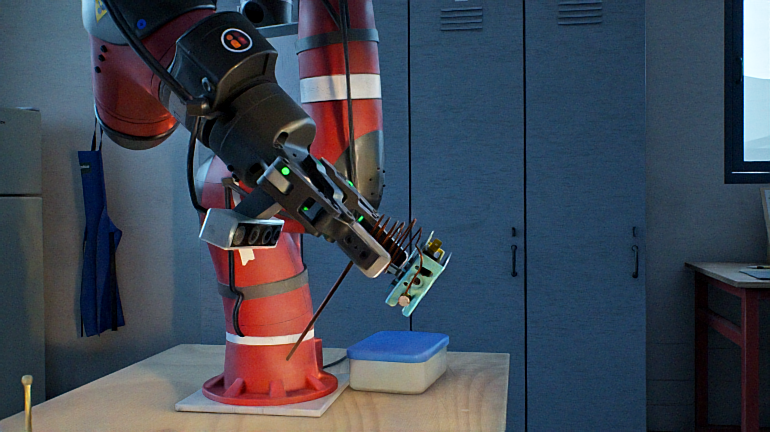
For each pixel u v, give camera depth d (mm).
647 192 2886
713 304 2851
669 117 2867
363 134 935
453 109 2563
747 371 2187
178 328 3250
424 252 544
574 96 2489
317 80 926
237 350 1099
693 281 2862
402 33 2590
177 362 1396
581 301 2498
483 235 2552
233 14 562
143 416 1044
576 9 2480
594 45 2475
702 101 2844
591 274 2490
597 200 2482
